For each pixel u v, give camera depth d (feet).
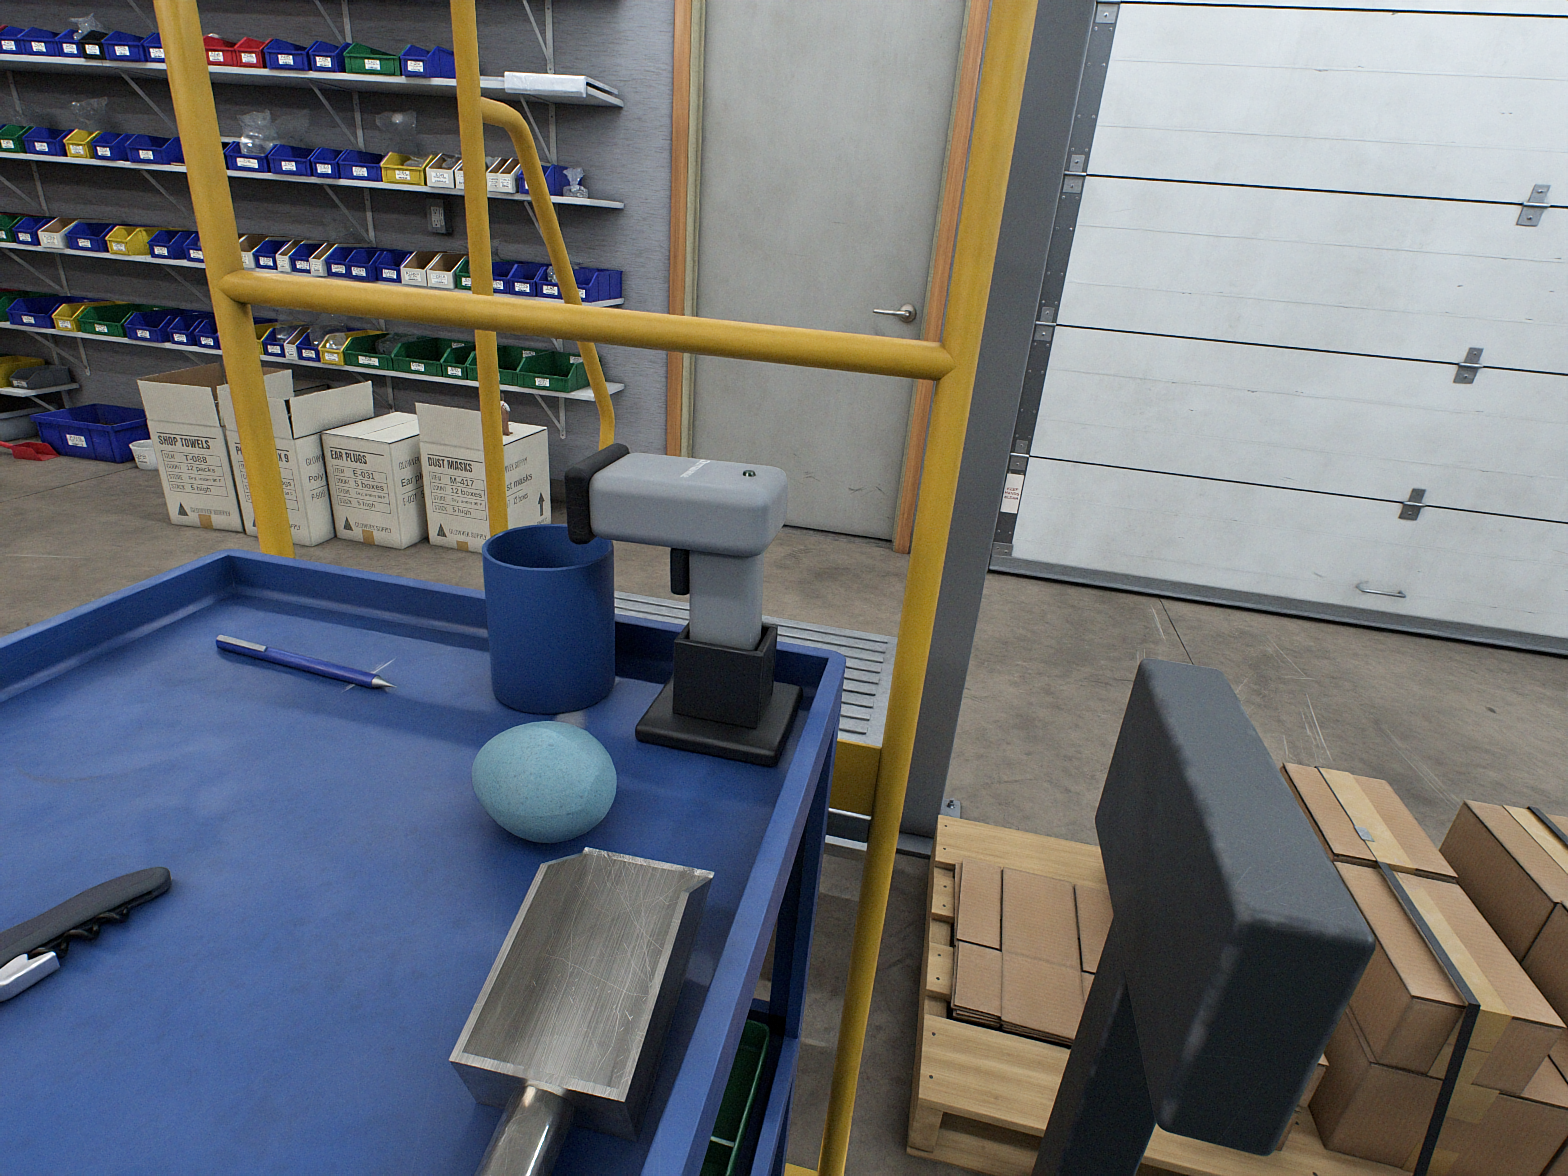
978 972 4.179
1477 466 8.975
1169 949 1.235
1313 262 8.586
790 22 9.221
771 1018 2.297
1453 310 8.482
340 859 1.288
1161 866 1.328
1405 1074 3.288
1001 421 4.531
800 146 9.678
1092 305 9.190
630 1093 0.863
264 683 1.727
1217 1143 1.165
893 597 9.594
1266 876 1.077
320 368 11.848
